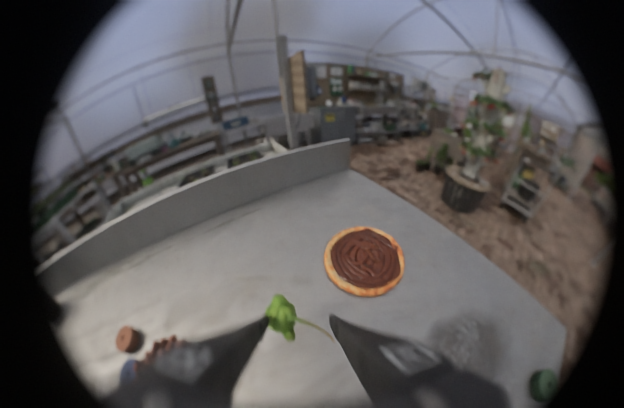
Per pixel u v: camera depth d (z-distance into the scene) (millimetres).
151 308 184
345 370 146
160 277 235
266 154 1134
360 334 77
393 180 2197
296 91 700
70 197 363
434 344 153
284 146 3232
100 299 164
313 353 163
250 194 410
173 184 894
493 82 828
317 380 138
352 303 213
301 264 268
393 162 2696
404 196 1882
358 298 218
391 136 4185
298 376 142
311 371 146
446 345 148
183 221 337
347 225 335
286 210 382
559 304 539
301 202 404
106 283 197
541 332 104
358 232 304
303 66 571
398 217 346
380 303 209
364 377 54
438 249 270
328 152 470
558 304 544
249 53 1876
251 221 358
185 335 164
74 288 155
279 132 2313
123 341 115
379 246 274
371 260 253
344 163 525
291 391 128
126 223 244
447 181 1620
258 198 429
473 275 217
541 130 2790
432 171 2431
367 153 3048
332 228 330
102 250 217
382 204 384
